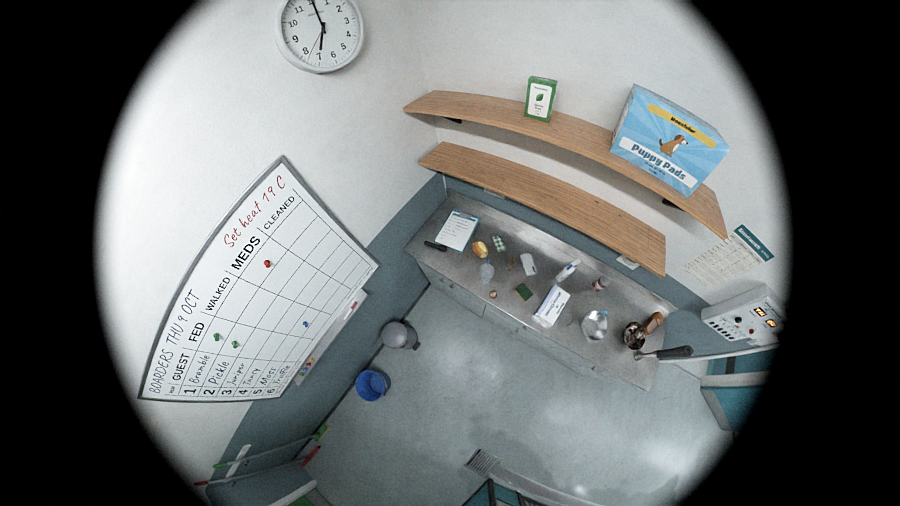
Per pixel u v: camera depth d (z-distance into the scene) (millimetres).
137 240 160
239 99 287
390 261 1320
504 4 347
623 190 627
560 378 1474
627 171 401
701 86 171
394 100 723
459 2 396
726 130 178
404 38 556
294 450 1160
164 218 226
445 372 1688
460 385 1608
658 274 531
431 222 1447
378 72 584
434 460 1249
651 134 309
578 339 907
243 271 502
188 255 317
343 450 1323
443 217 1454
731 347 450
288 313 745
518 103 630
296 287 741
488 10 387
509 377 1576
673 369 1136
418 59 674
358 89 569
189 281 327
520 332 1352
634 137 352
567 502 774
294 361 870
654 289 824
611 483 745
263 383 697
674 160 298
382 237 1135
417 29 556
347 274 1001
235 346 505
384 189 966
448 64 657
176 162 214
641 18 165
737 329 348
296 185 568
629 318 884
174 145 192
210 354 419
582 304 997
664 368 1185
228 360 498
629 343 812
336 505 935
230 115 289
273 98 364
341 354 1288
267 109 369
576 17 277
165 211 224
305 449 1301
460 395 1560
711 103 175
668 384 1080
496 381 1578
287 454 1070
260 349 647
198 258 341
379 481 1139
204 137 256
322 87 465
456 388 1598
